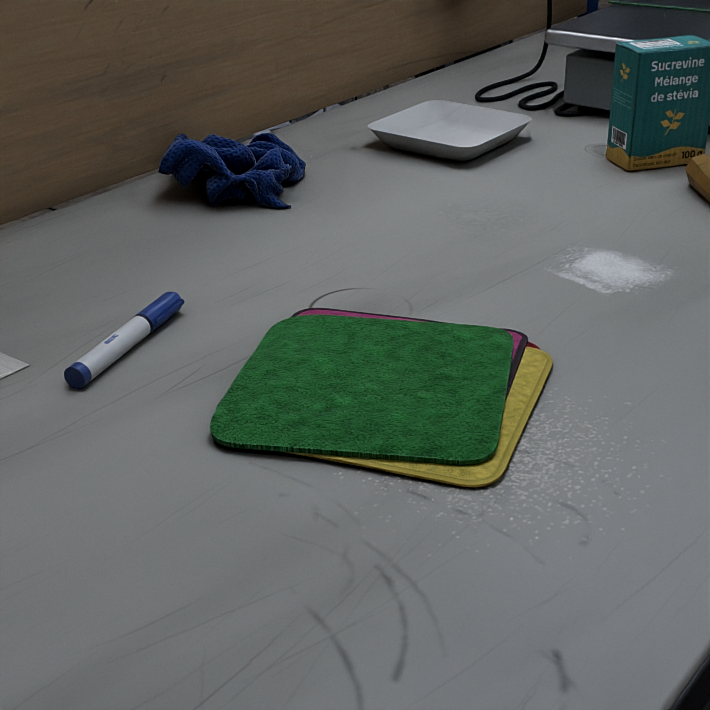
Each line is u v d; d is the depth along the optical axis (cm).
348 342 83.5
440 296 93.0
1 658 56.6
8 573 62.5
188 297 93.7
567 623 58.1
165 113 121.0
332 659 56.1
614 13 140.8
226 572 62.2
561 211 109.5
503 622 58.2
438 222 107.5
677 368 81.6
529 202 111.8
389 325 85.9
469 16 161.9
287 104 136.1
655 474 69.8
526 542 64.0
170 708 53.4
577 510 66.6
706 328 87.0
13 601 60.4
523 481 69.4
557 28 134.0
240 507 67.5
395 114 130.9
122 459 72.3
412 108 133.2
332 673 55.2
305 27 135.0
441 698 53.7
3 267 99.9
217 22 123.5
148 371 82.6
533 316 89.4
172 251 102.4
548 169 120.4
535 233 104.7
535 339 85.9
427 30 154.7
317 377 78.9
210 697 54.0
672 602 59.4
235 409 75.2
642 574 61.4
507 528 65.2
